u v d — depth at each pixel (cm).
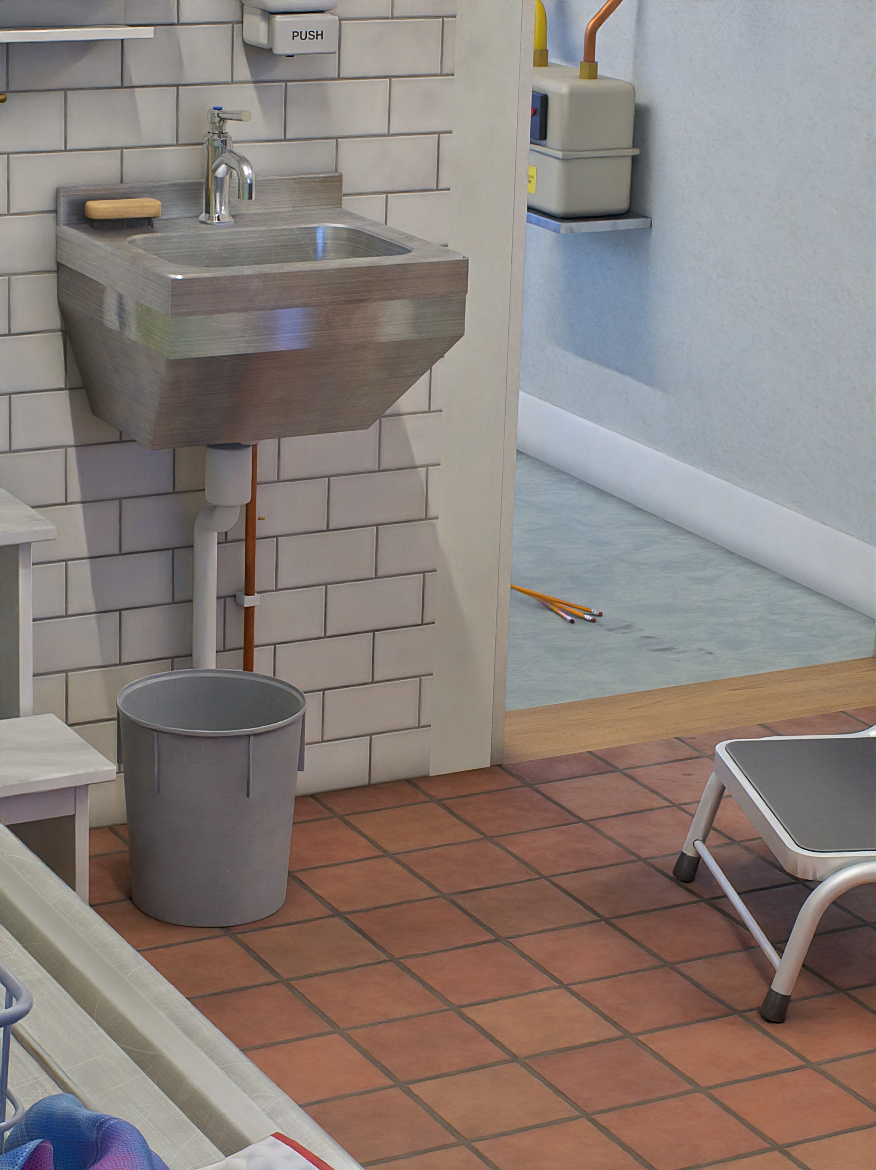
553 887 395.7
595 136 554.6
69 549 396.3
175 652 408.1
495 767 437.8
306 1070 342.2
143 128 384.9
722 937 381.9
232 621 410.9
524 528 558.8
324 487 412.0
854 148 505.5
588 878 399.0
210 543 400.9
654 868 403.1
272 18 380.4
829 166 512.3
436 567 424.2
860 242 507.0
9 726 374.5
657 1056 348.6
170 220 387.6
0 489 385.9
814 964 374.9
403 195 405.4
